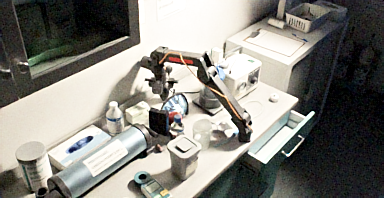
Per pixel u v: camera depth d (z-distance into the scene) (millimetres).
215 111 1882
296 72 2364
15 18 927
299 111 2742
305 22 2419
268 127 1839
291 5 2764
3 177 1462
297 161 2911
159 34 1863
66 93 1560
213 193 1685
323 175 2803
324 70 2830
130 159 1578
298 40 2369
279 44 2309
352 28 3516
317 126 3262
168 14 1852
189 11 1974
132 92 1882
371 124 3310
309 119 1963
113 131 1715
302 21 2431
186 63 1662
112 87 1756
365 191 2693
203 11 2070
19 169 1507
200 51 2206
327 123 3300
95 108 1725
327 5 2657
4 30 918
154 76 1833
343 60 3639
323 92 3089
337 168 2866
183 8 1923
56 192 1318
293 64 2190
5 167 1473
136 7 1227
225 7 2224
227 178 1744
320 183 2739
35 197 1445
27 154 1397
